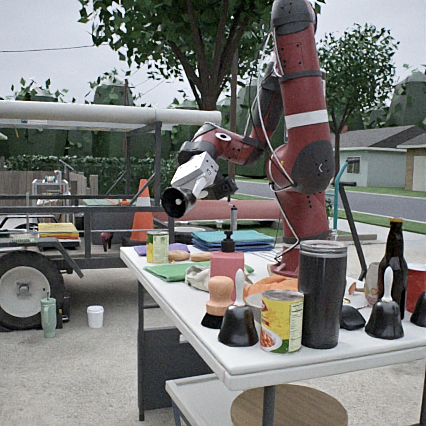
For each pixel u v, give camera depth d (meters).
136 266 1.570
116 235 3.648
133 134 4.096
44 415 1.950
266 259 1.730
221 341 0.882
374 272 1.138
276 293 0.876
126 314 3.396
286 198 1.390
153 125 3.336
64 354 2.620
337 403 1.257
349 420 1.985
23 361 2.493
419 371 2.492
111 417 1.966
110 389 2.224
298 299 0.830
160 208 3.329
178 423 1.758
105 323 3.181
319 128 1.149
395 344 0.895
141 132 3.797
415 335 0.940
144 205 3.443
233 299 1.089
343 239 7.117
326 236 1.395
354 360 0.862
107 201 3.889
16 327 2.938
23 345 2.719
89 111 3.186
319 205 1.392
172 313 1.128
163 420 1.960
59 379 2.302
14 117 3.173
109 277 4.511
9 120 3.624
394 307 0.925
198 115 3.455
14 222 8.486
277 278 1.245
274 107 1.339
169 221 3.361
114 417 1.967
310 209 1.377
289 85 1.146
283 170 1.188
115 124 3.915
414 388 2.288
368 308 1.130
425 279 1.067
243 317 0.874
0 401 2.044
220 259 1.081
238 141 1.386
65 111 3.132
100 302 3.671
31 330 2.978
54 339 2.842
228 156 1.398
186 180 1.243
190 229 4.244
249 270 1.467
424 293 1.009
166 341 1.981
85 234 3.168
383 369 2.522
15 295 2.986
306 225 1.375
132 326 3.143
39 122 3.705
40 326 3.019
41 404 2.042
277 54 1.142
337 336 0.874
